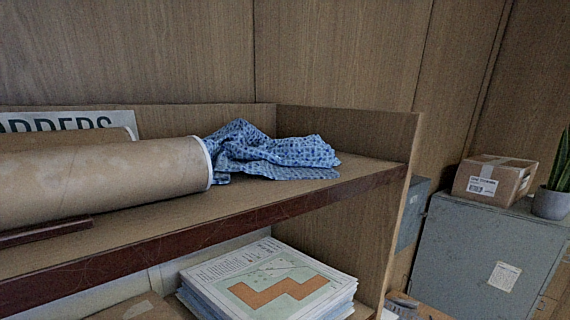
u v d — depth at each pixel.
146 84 0.522
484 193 1.516
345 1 0.771
